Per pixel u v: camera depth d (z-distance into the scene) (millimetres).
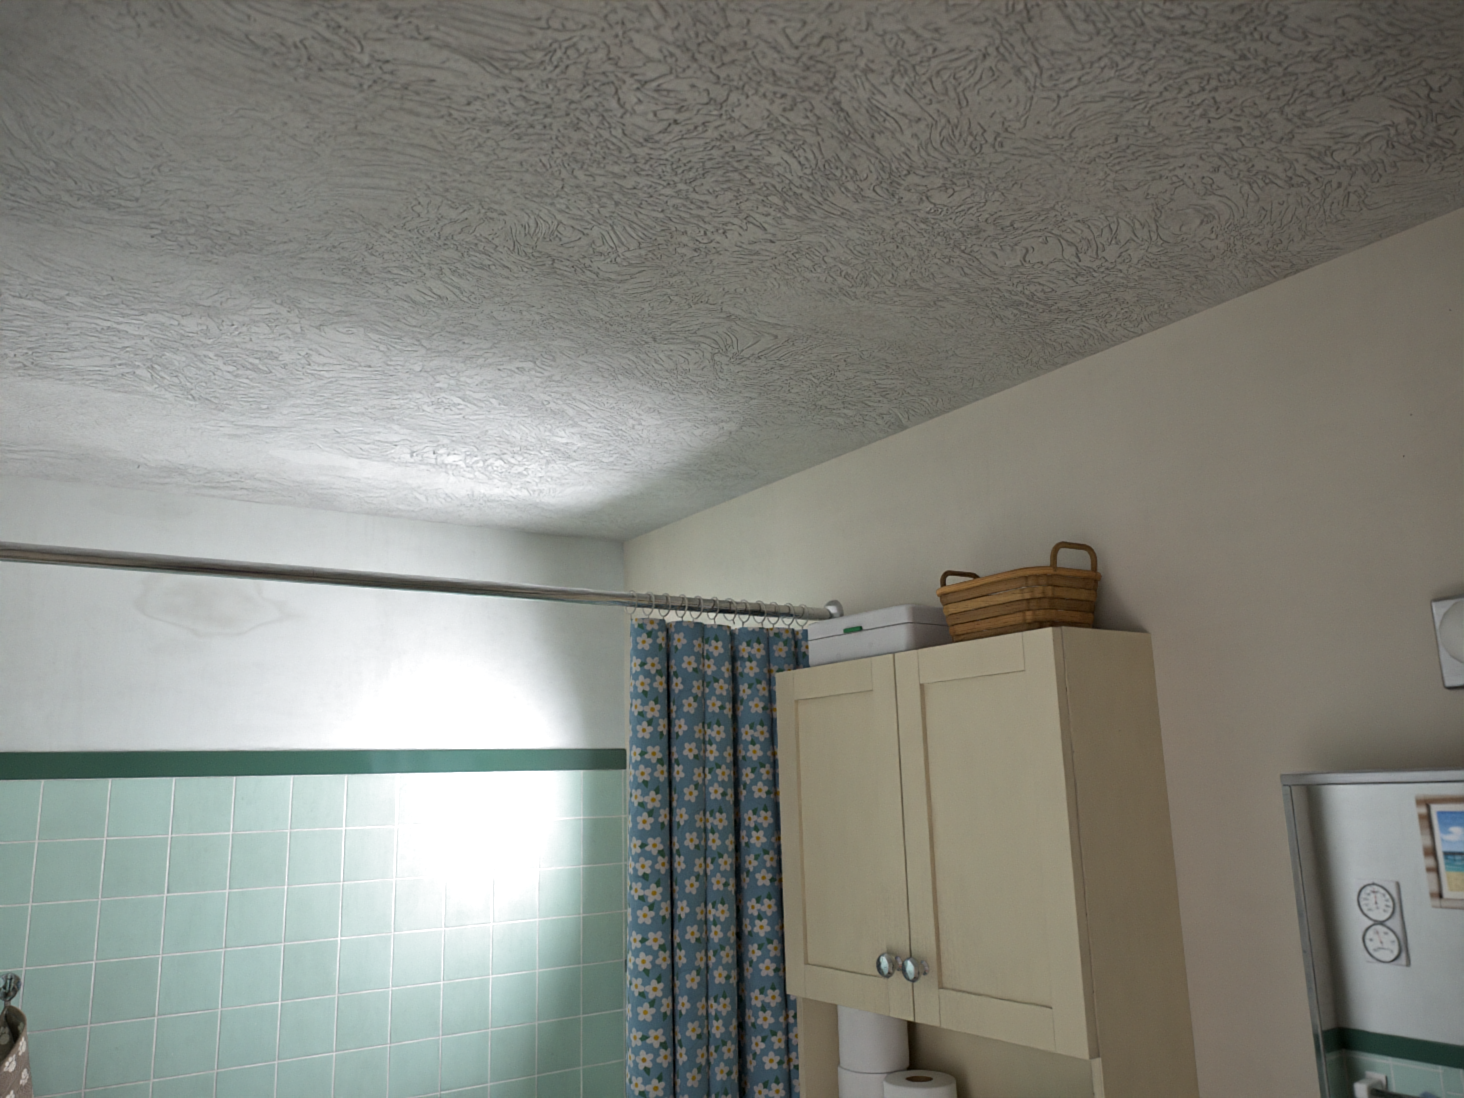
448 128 1056
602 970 2585
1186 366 1536
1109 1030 1351
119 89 985
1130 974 1390
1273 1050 1348
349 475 2181
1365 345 1337
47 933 2011
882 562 2016
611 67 974
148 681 2182
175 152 1083
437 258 1311
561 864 2578
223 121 1036
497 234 1259
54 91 985
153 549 2230
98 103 1004
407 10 896
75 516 2165
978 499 1835
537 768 2584
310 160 1103
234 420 1848
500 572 2635
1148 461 1572
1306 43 969
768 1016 1808
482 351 1590
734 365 1670
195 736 2210
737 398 1812
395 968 2332
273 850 2244
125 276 1333
